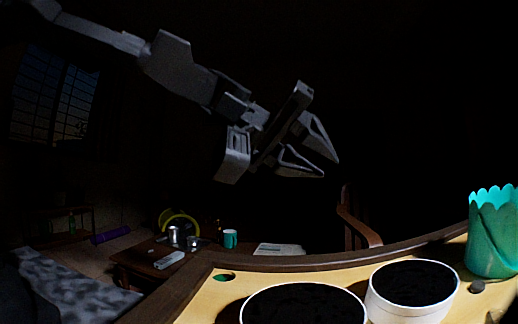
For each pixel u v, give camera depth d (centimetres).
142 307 16.0
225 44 300.6
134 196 248.1
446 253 18.5
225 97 24.2
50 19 13.2
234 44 300.6
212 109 28.9
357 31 233.7
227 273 32.2
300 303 16.0
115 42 18.9
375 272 18.7
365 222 80.4
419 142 241.0
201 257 34.4
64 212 132.6
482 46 131.3
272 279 28.4
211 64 338.2
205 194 264.5
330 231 224.0
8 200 74.8
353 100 279.0
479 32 111.6
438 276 11.1
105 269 108.0
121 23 211.1
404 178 79.3
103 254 131.8
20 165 92.1
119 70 201.3
